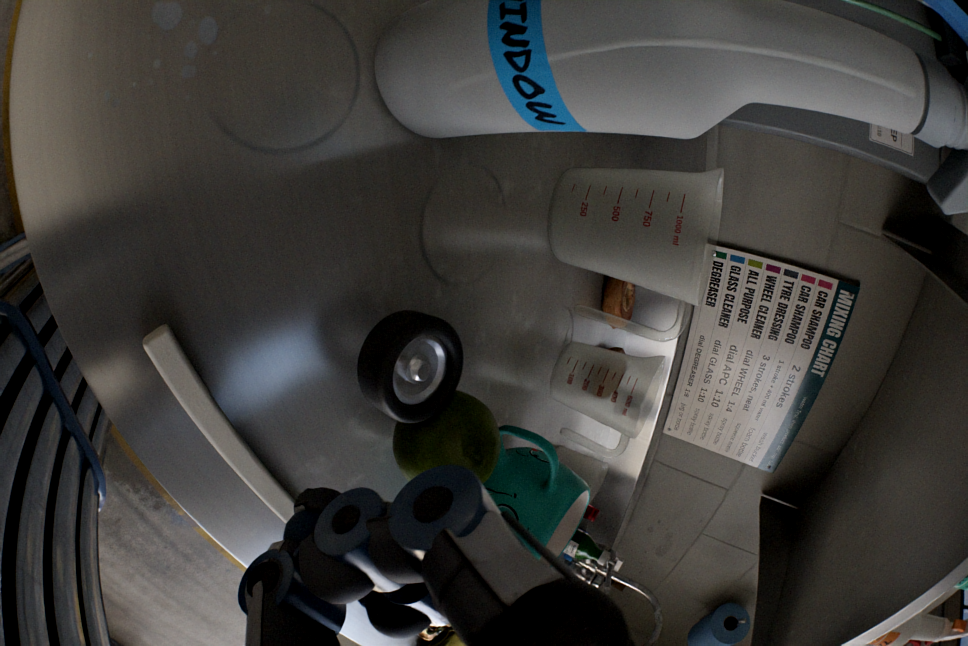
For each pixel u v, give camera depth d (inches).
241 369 5.91
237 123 4.43
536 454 12.98
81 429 9.32
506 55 4.30
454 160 8.58
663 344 24.37
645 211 10.36
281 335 6.45
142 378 4.30
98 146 2.64
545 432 18.77
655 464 30.97
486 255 10.75
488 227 10.43
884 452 11.63
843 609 8.53
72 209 2.63
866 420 15.25
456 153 8.55
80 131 2.26
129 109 2.82
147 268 4.02
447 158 8.38
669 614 41.39
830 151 12.09
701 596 35.00
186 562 32.58
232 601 39.16
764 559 19.34
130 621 23.29
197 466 5.42
